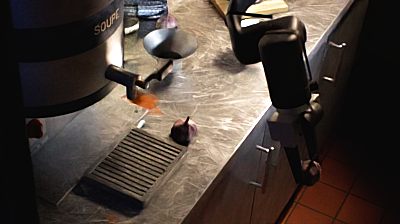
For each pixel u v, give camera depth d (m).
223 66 1.736
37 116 1.276
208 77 1.697
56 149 1.464
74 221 1.325
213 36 1.836
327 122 2.540
